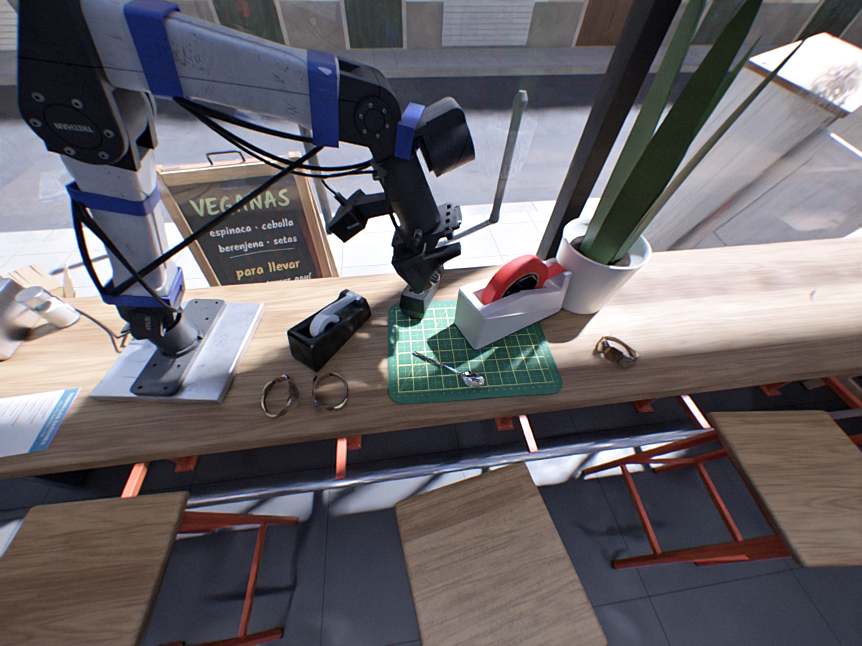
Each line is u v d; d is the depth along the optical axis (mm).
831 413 1313
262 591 1128
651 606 1118
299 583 1143
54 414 480
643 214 478
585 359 559
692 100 338
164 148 3621
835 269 723
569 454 1197
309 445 1450
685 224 1555
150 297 415
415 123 318
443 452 1440
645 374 541
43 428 466
